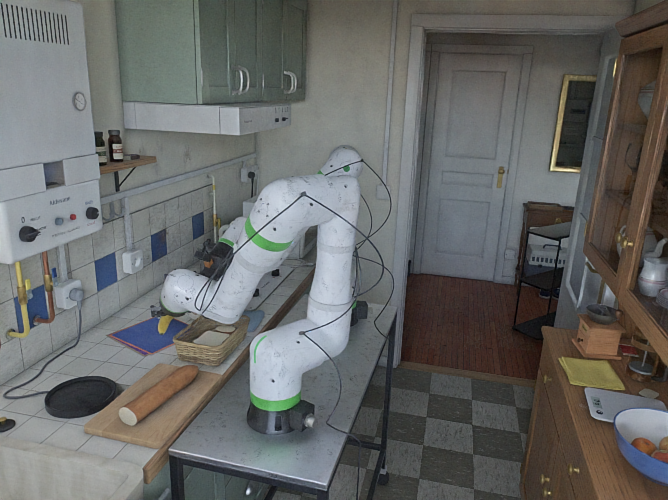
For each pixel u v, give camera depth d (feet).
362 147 10.190
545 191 15.574
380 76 9.753
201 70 6.018
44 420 4.516
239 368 5.637
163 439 4.248
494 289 16.048
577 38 14.304
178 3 5.869
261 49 7.720
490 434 9.224
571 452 5.026
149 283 7.306
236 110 6.064
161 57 6.086
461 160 15.879
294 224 3.962
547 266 15.185
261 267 4.307
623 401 5.160
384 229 10.542
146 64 6.151
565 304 9.382
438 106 15.602
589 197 8.712
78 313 5.942
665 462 3.874
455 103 15.484
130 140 6.596
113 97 6.192
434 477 8.144
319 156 10.432
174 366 5.323
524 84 14.864
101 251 6.226
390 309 7.066
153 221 7.246
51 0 4.195
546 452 6.098
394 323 7.158
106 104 6.083
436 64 15.252
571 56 14.455
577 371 5.719
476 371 11.290
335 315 4.628
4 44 3.811
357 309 6.580
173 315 5.131
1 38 3.781
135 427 4.367
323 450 4.278
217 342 5.664
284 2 8.455
